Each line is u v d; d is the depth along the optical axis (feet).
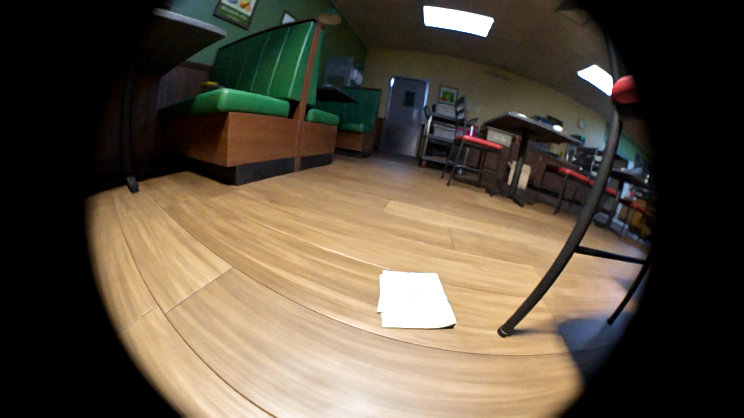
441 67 13.034
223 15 3.104
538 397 0.386
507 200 5.092
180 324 0.539
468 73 12.546
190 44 1.543
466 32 8.460
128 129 1.425
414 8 7.446
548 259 1.776
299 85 3.307
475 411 0.424
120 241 0.726
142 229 0.994
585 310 0.867
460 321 0.966
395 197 3.337
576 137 9.691
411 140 15.542
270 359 0.595
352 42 11.323
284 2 4.877
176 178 2.373
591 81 5.995
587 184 3.929
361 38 12.203
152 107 2.498
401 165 8.273
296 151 3.876
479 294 1.210
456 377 0.611
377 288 1.202
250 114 2.438
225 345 0.569
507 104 12.286
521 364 0.609
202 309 0.687
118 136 1.790
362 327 0.887
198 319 0.622
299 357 0.649
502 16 5.708
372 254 1.586
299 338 0.746
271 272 1.141
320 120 4.458
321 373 0.598
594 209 0.507
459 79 12.922
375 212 2.516
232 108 2.097
